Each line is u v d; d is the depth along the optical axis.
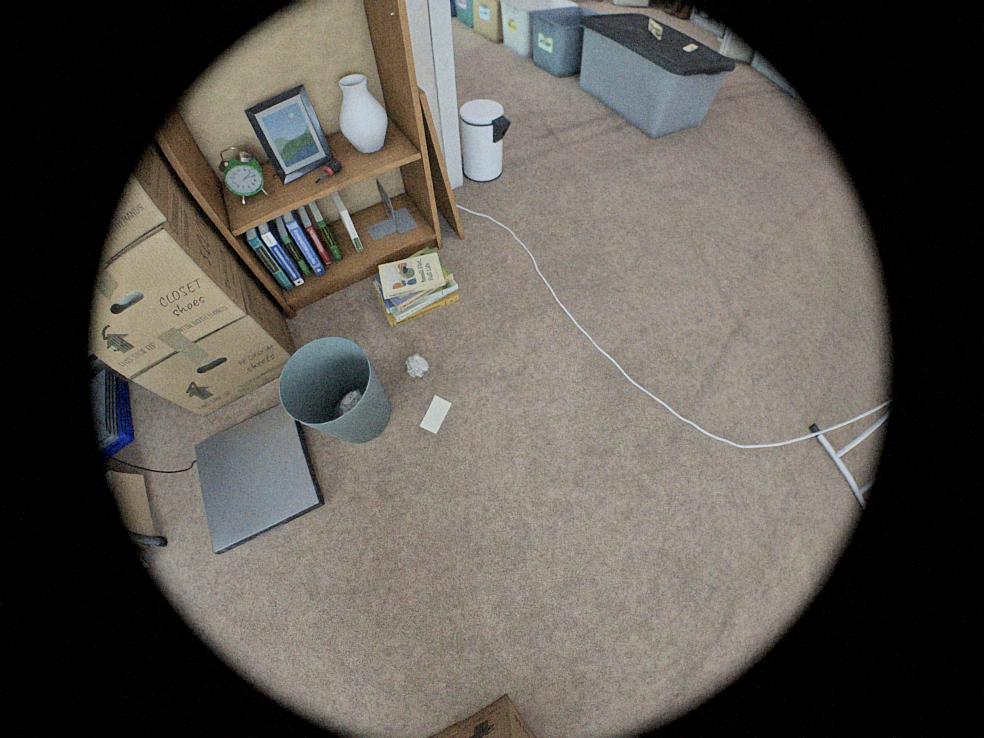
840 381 1.071
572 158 1.579
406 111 0.914
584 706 0.705
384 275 1.107
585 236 1.352
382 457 0.976
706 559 0.849
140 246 0.553
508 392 1.063
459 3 2.279
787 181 1.563
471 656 0.762
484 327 1.167
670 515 0.902
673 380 1.079
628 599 0.814
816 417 1.016
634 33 1.486
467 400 1.052
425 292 1.110
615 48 1.526
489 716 0.647
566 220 1.391
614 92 1.699
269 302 1.077
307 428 1.012
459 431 1.009
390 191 1.318
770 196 1.498
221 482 0.895
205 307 0.741
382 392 0.922
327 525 0.894
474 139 1.324
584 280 1.254
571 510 0.913
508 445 0.991
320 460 0.971
